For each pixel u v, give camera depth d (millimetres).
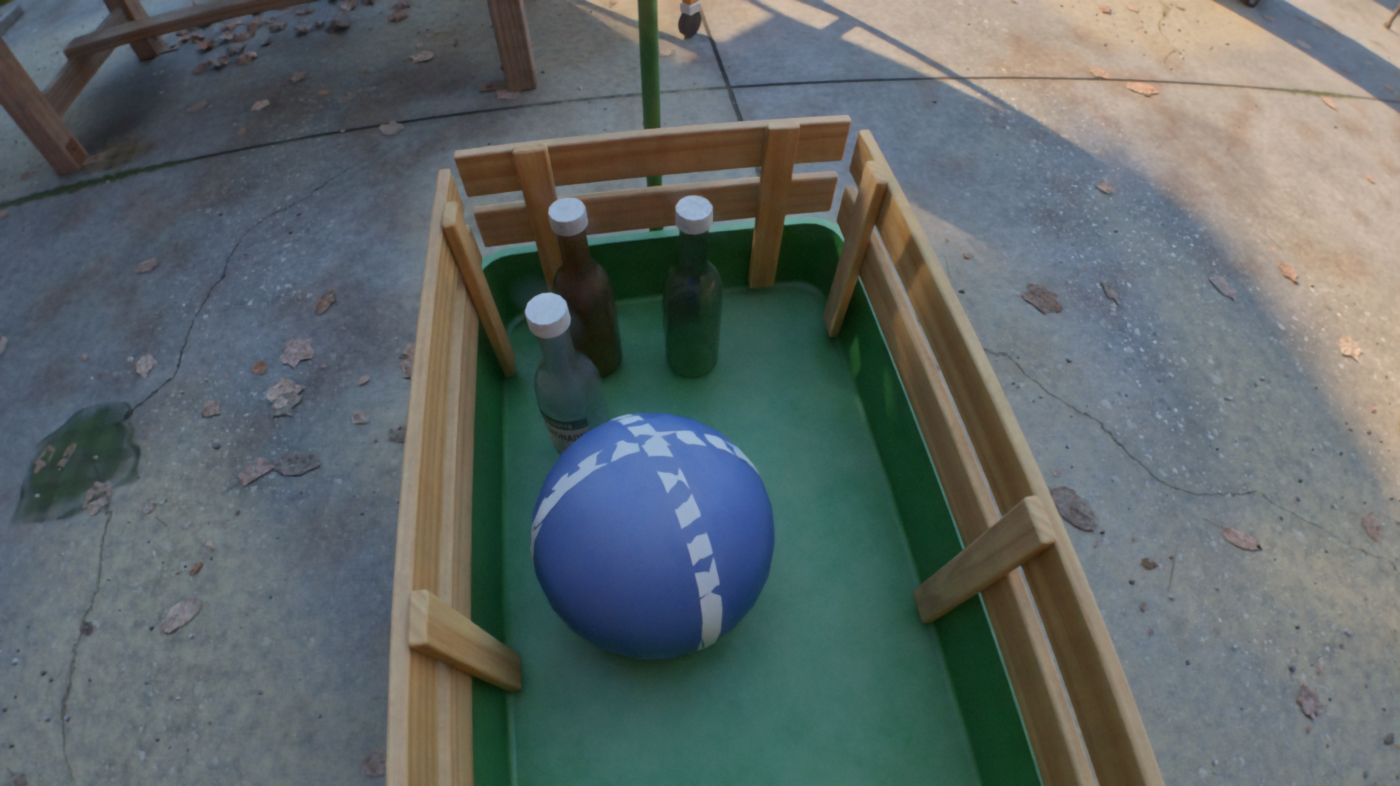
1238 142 1414
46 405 944
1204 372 1007
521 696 528
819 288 781
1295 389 990
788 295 781
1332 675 720
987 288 1101
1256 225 1233
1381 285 1150
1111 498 878
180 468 886
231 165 1297
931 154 1312
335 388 971
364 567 815
